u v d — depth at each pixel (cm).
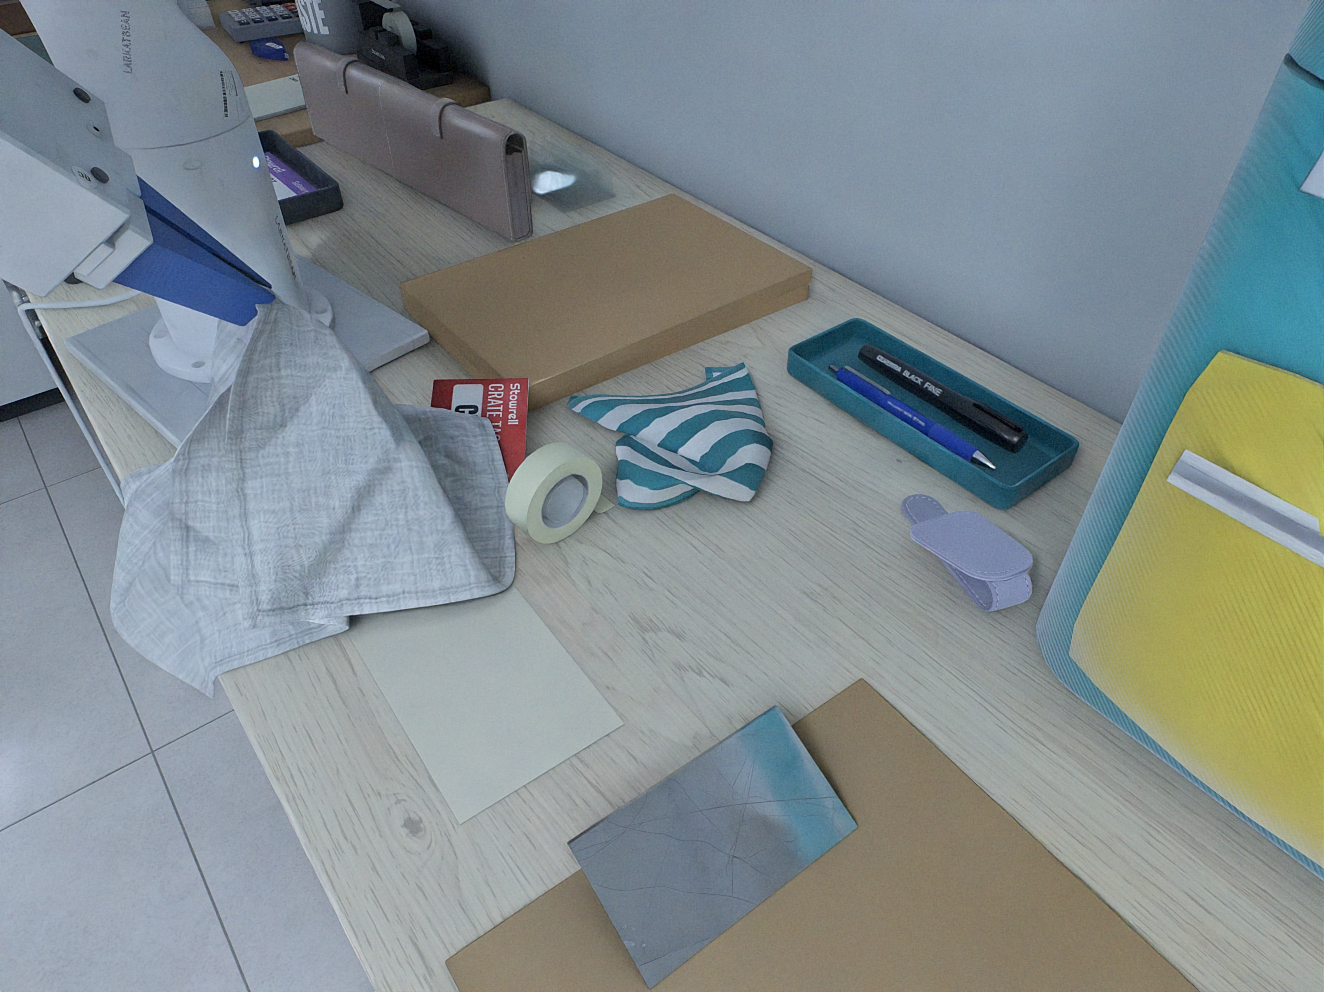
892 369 61.8
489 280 68.9
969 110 59.9
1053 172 57.1
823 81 68.7
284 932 122.1
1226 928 35.6
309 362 43.7
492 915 35.9
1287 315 29.0
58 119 32.0
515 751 41.4
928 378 60.4
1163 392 34.2
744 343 67.1
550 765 40.8
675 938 34.6
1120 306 57.2
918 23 60.3
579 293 67.5
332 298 69.6
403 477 46.1
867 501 54.2
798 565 50.2
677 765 40.9
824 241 75.7
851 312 70.5
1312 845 32.4
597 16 87.5
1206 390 31.5
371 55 111.9
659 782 37.4
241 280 39.5
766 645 46.1
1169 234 52.9
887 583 49.3
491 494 53.6
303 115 102.1
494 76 108.2
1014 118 57.6
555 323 64.3
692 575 49.7
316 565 45.0
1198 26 47.3
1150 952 34.7
